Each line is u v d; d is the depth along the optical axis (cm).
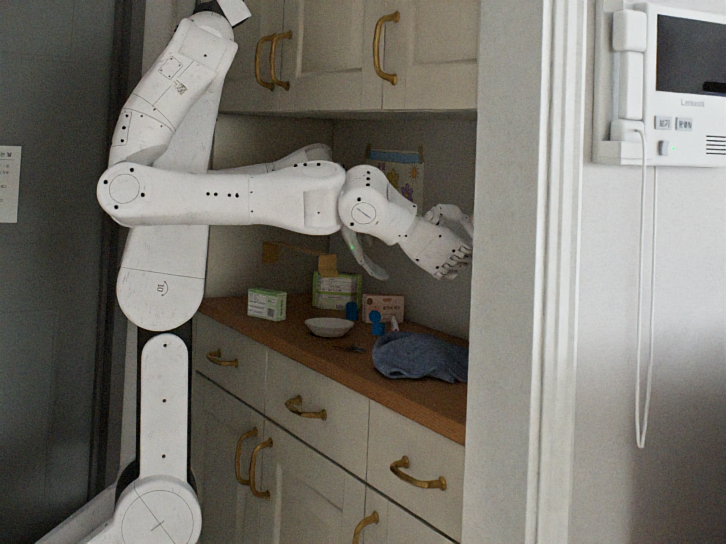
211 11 171.7
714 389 131.2
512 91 121.4
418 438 145.2
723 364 132.4
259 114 232.4
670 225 127.9
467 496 122.9
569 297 115.8
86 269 259.2
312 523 172.5
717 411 131.4
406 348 168.1
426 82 150.8
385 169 226.8
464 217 147.9
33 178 253.2
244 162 237.2
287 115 229.3
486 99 126.0
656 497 124.6
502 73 123.4
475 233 125.8
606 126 120.6
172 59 147.4
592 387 119.5
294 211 140.6
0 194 248.6
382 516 152.3
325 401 171.5
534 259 115.2
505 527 115.9
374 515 153.5
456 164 202.1
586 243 119.9
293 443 181.2
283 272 241.3
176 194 140.0
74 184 258.6
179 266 163.6
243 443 202.7
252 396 198.9
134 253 162.2
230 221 141.5
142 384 164.3
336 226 142.4
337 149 248.4
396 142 223.5
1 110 249.8
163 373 165.1
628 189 124.1
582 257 119.5
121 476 172.3
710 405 130.7
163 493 160.5
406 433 148.2
